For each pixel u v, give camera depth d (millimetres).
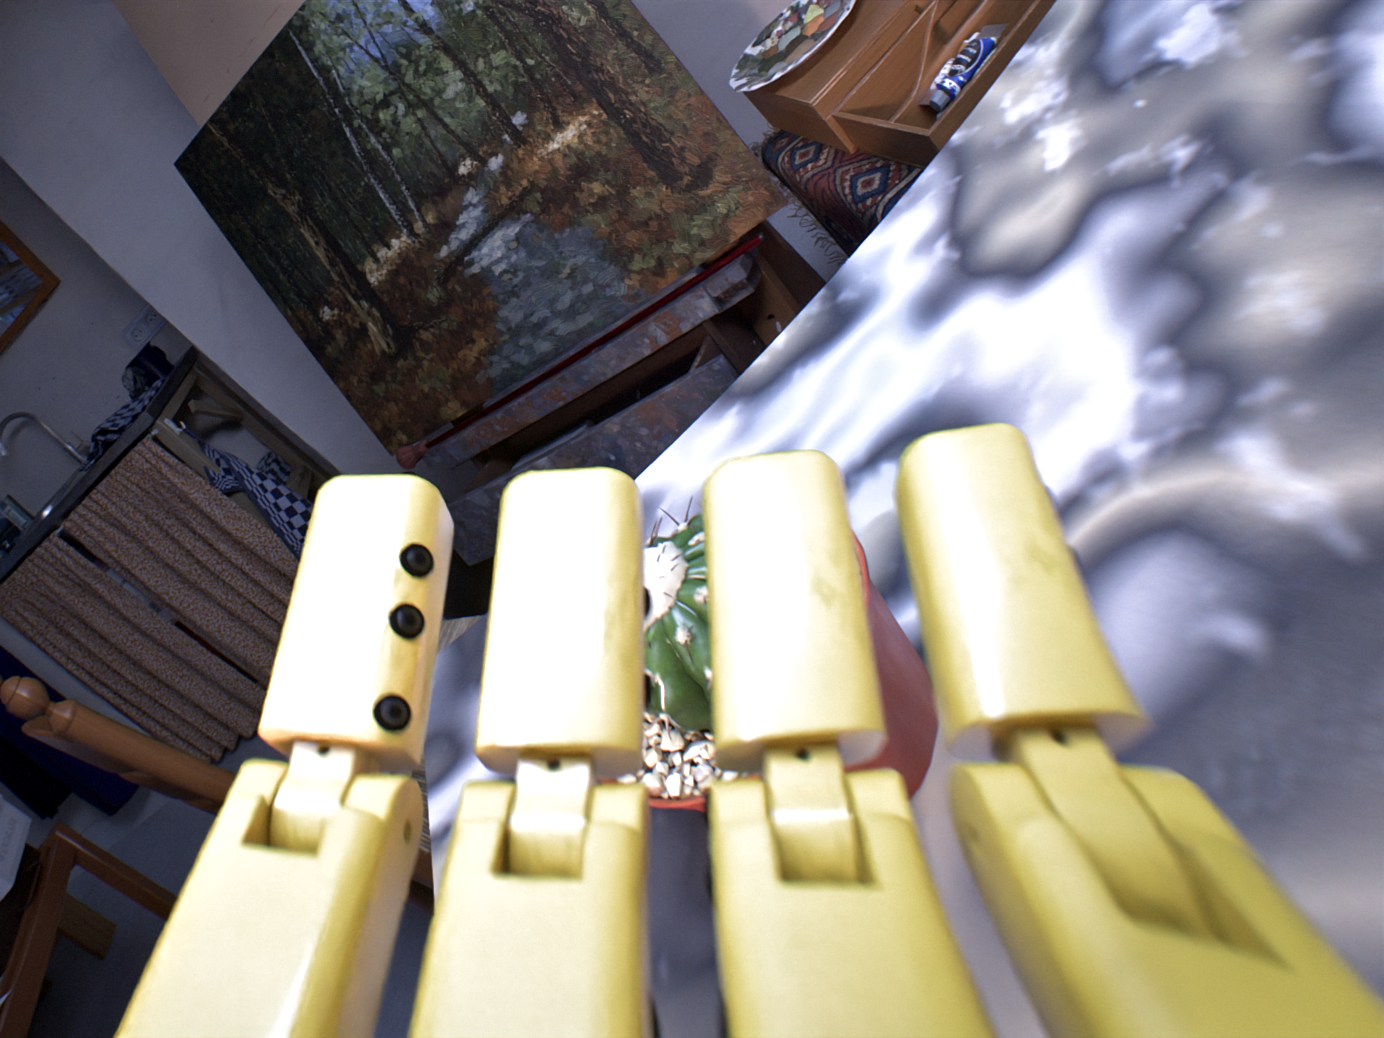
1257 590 171
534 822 55
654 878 235
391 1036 1085
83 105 1996
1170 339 236
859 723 54
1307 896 141
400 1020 1095
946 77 822
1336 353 193
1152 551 195
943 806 189
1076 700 51
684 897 222
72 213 2024
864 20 1038
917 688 203
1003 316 316
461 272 1449
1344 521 169
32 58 1971
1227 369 212
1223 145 268
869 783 52
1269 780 151
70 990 1827
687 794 182
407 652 70
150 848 2109
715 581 69
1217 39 306
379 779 62
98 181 2021
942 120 768
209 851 54
